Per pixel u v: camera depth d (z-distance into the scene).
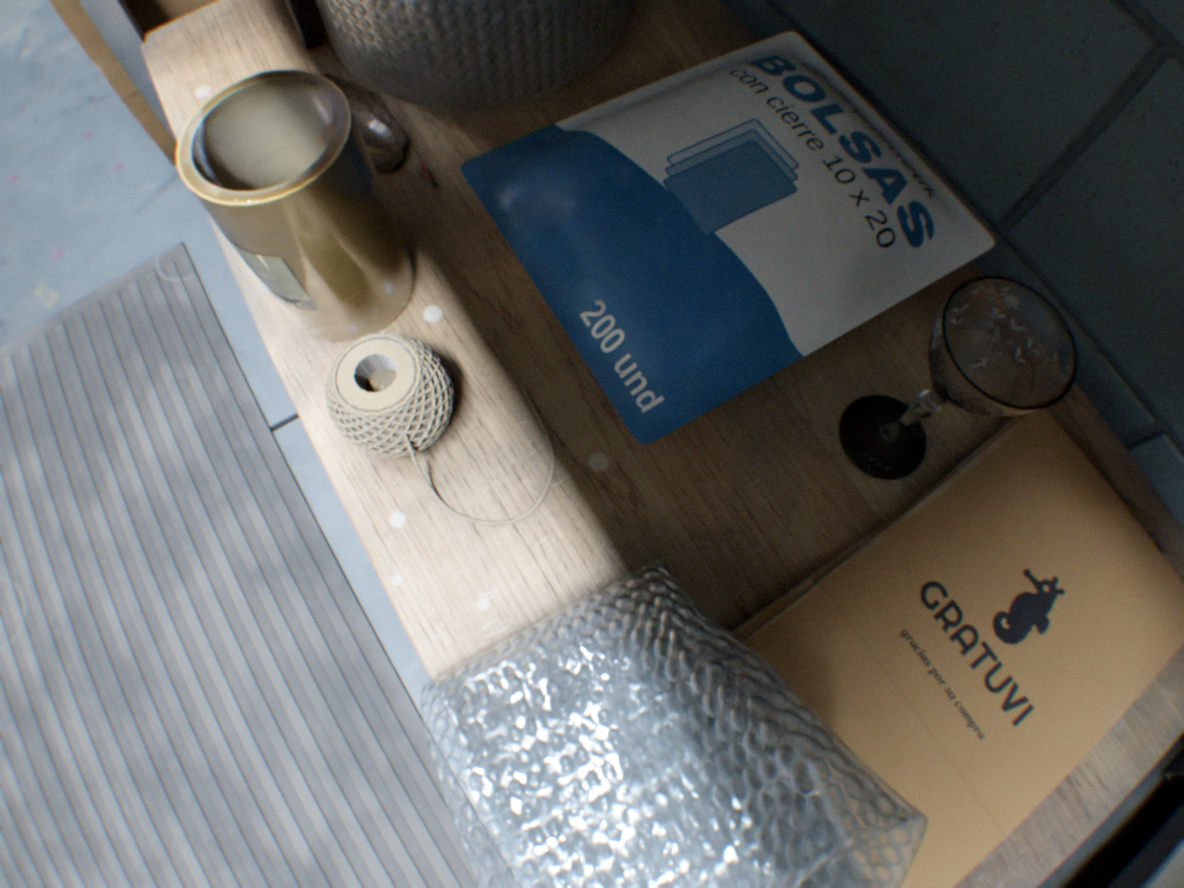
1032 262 0.493
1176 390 0.425
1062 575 0.378
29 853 0.489
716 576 0.386
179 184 0.741
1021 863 0.332
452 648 0.368
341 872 0.505
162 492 0.610
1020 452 0.404
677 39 0.537
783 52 0.480
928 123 0.509
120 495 0.607
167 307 0.679
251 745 0.536
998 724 0.348
